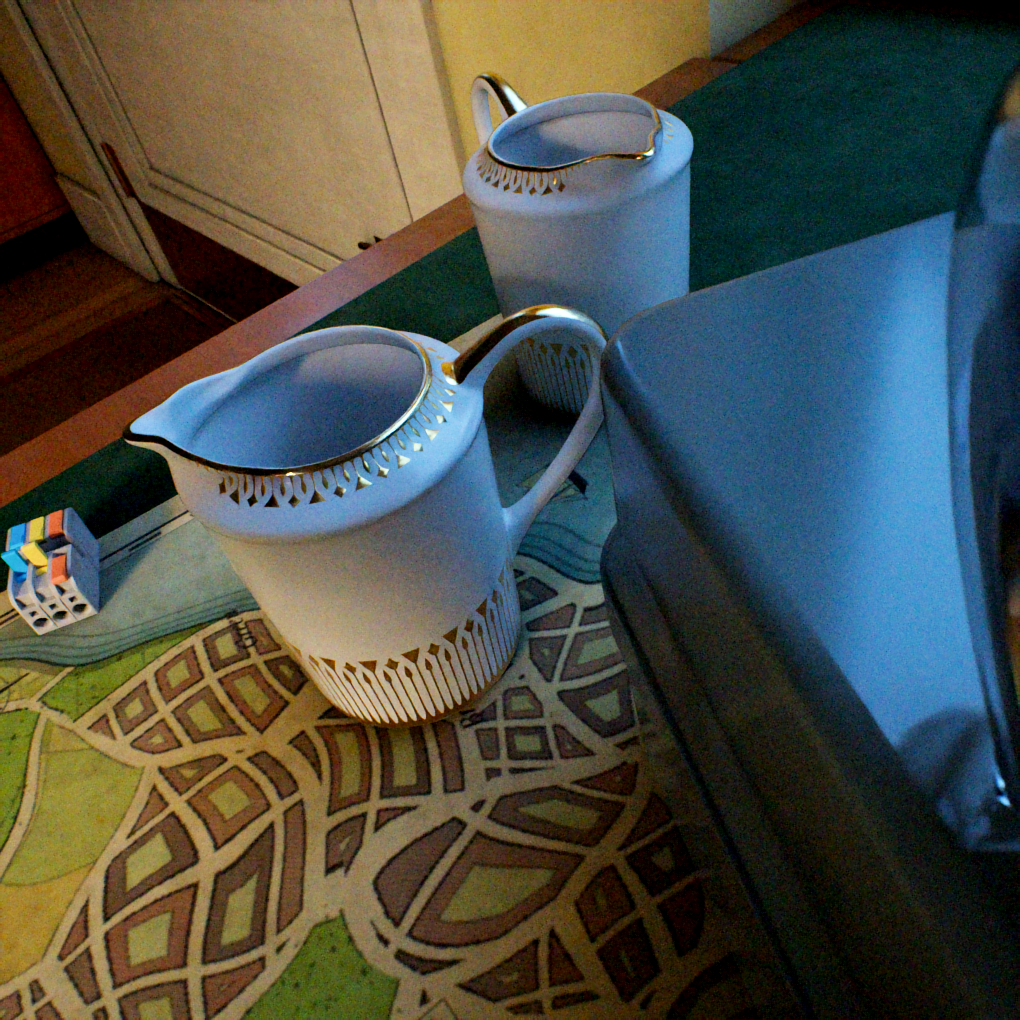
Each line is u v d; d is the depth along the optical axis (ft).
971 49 1.664
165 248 5.690
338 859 0.768
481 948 0.696
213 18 3.555
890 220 1.315
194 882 0.778
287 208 4.084
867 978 0.358
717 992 0.646
